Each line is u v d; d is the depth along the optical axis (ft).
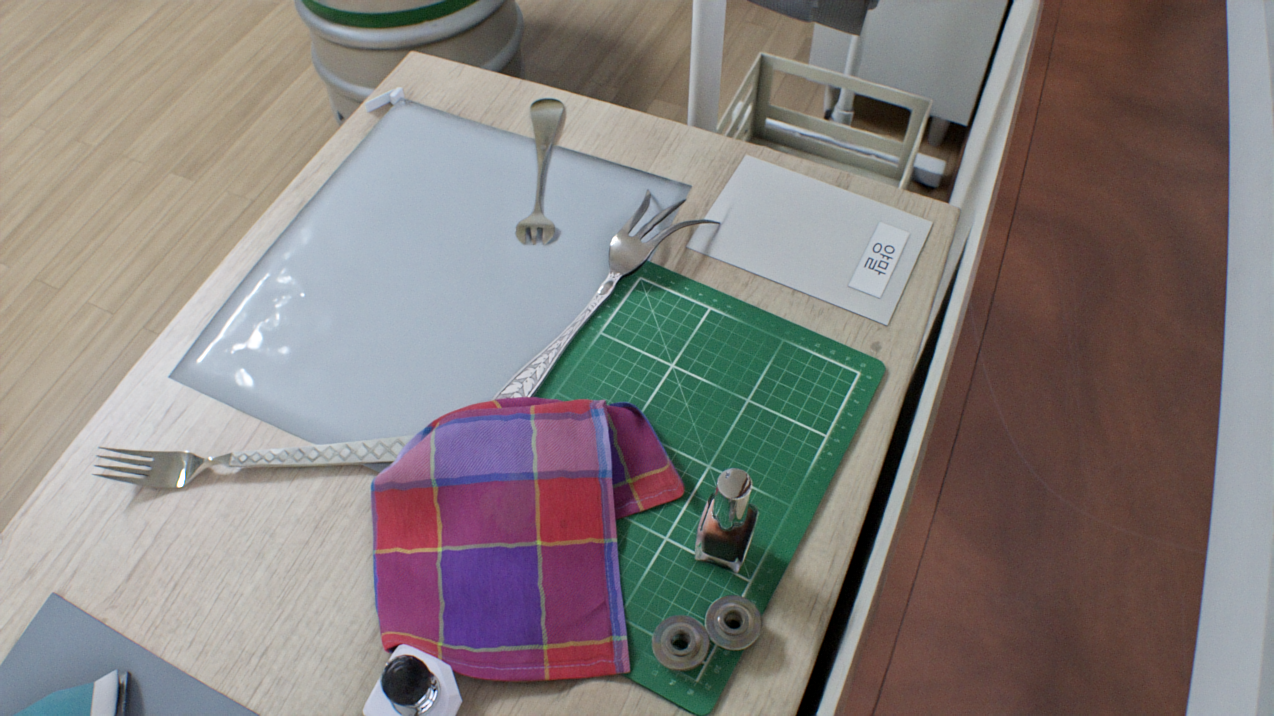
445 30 5.311
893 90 5.130
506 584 1.562
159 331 5.246
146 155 6.122
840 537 1.651
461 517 1.625
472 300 1.967
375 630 1.564
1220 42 1.436
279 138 6.170
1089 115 1.319
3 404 4.967
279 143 6.141
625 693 1.499
